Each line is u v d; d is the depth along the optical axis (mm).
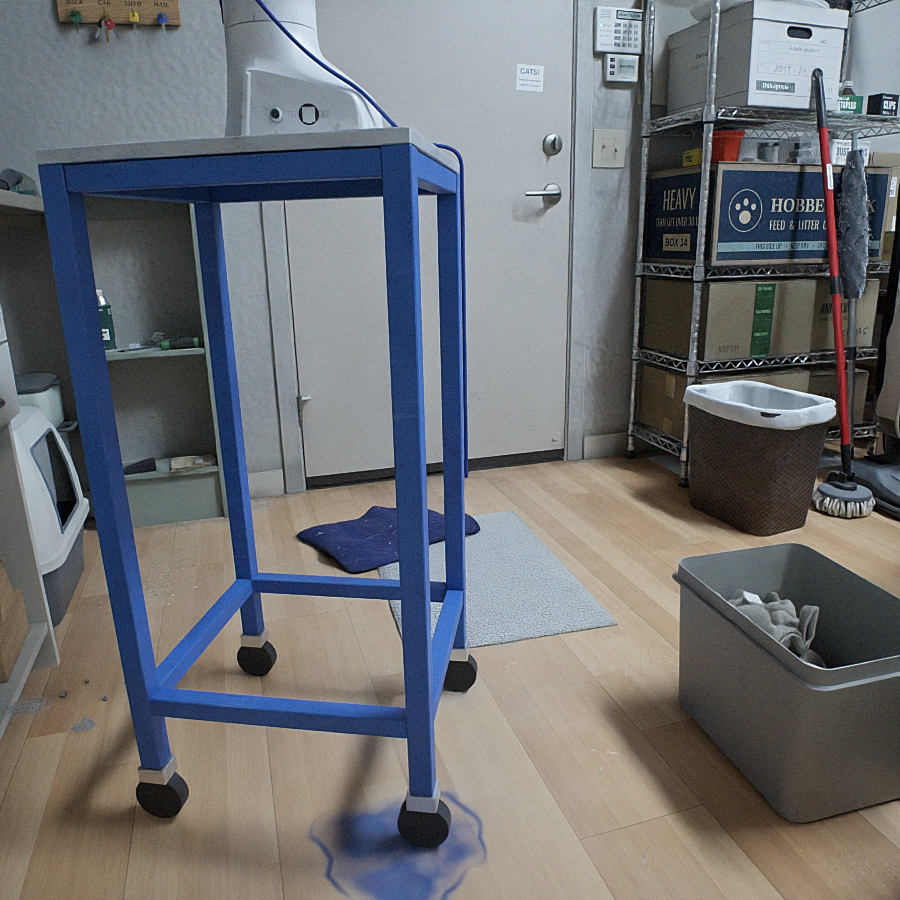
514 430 2457
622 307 2447
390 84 2044
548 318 2382
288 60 808
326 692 1277
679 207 2163
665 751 1108
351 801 1024
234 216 2019
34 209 1656
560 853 927
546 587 1630
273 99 811
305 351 2182
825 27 1940
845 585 1124
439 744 1138
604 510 2084
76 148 735
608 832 958
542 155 2227
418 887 882
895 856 898
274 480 2248
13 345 1944
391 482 2364
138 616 907
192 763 1104
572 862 913
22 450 1417
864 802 970
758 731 994
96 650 1419
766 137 2430
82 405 820
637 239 2395
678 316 2236
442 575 1700
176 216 1954
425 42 2040
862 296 2299
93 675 1336
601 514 2055
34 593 1315
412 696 868
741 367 2354
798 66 1947
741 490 1887
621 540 1878
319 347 2191
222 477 2054
